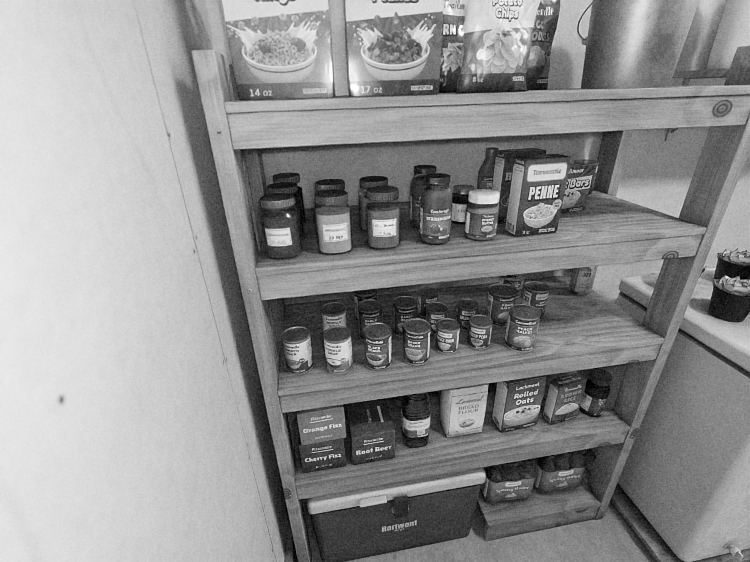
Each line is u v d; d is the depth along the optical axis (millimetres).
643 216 1086
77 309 350
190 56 797
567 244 941
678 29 859
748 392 1070
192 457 589
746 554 1379
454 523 1438
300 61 727
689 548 1312
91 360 363
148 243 511
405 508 1296
